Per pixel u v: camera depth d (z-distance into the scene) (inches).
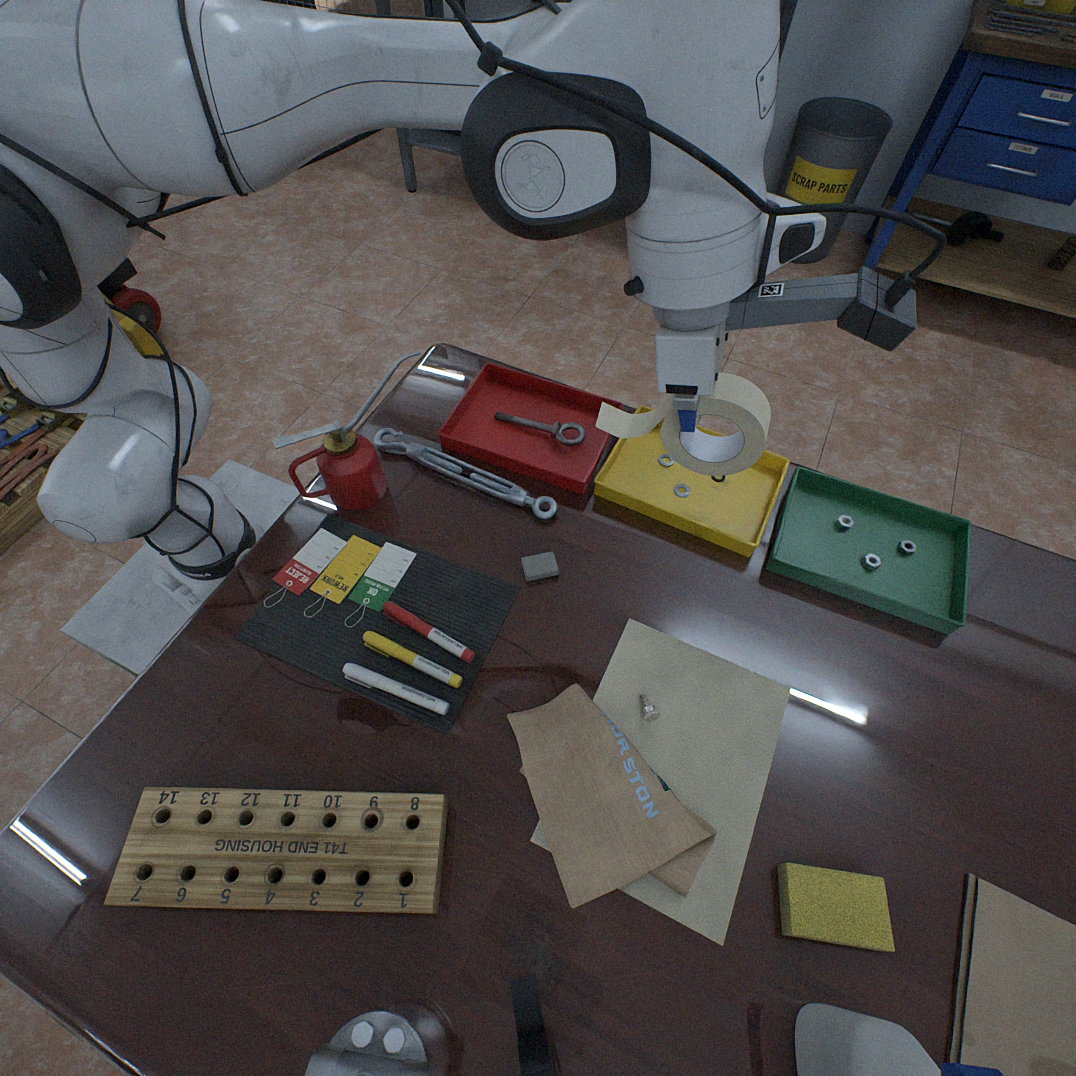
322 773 26.05
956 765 26.46
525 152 12.87
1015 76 64.14
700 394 17.85
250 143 14.61
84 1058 43.36
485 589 30.86
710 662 28.82
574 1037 21.30
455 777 26.01
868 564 31.45
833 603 30.75
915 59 82.92
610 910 23.39
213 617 30.02
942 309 91.21
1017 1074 20.50
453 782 25.89
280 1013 21.59
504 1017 21.58
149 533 28.82
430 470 35.27
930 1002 21.93
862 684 28.43
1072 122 64.87
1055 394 81.42
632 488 34.53
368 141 118.35
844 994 22.03
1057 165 68.02
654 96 12.11
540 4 15.12
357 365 83.30
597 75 12.09
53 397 22.87
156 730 26.98
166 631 37.68
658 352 17.17
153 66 13.02
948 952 22.75
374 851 22.95
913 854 24.55
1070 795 25.83
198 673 28.44
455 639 29.37
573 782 25.13
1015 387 82.09
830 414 79.00
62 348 21.48
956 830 25.05
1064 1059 20.73
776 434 76.99
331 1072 17.54
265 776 25.96
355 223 102.53
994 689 28.36
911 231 88.52
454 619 29.95
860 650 29.37
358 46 15.51
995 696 28.17
